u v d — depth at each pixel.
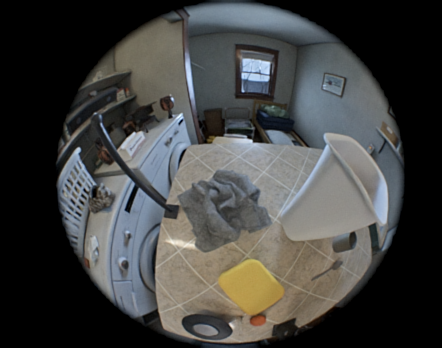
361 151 0.133
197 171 0.488
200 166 0.509
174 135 0.663
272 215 0.345
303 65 0.938
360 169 0.147
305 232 0.182
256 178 0.457
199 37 0.674
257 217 0.321
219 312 0.114
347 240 0.146
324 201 0.126
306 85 1.198
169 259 0.233
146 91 0.608
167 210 0.317
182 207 0.363
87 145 0.249
